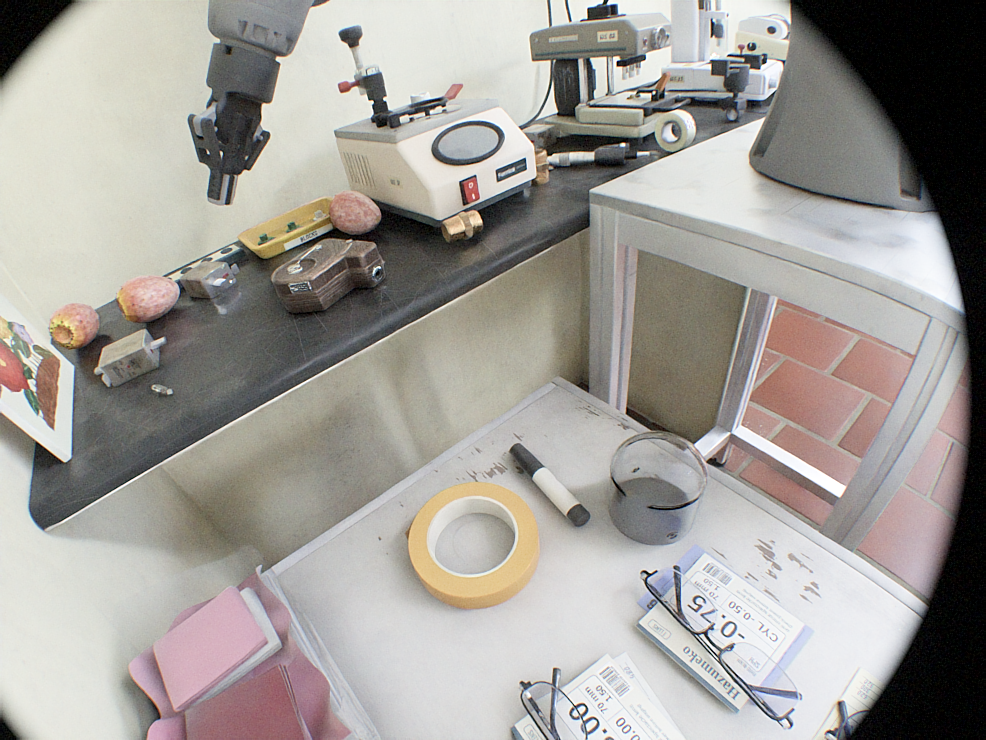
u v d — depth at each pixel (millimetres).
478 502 426
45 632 279
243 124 494
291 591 416
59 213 574
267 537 1062
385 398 1065
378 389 1041
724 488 399
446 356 1111
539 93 907
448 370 1137
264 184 713
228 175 523
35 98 491
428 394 1137
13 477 350
